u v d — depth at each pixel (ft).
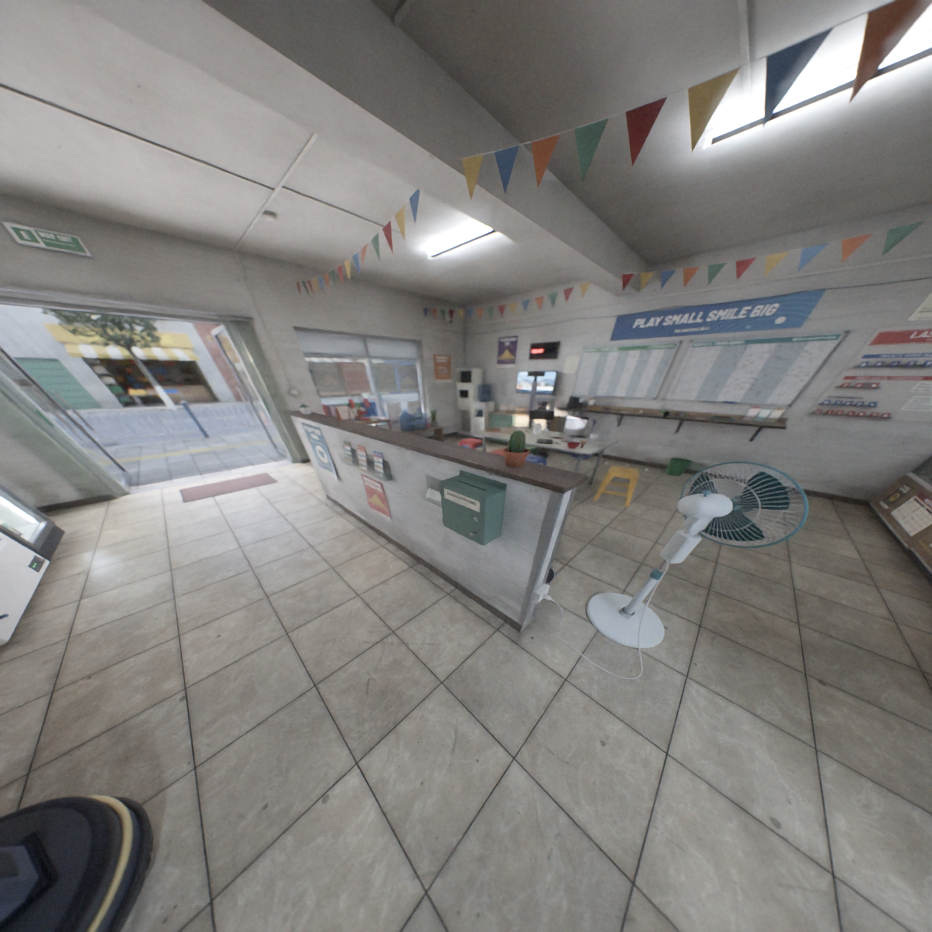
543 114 4.177
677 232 7.597
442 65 3.521
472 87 3.789
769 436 9.930
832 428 8.869
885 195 6.016
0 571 4.940
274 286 9.817
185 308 8.492
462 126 4.006
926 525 6.560
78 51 3.382
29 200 6.294
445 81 3.639
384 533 7.128
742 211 6.619
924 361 7.259
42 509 8.540
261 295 9.696
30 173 5.445
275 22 2.590
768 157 4.983
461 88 3.791
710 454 11.355
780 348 8.740
